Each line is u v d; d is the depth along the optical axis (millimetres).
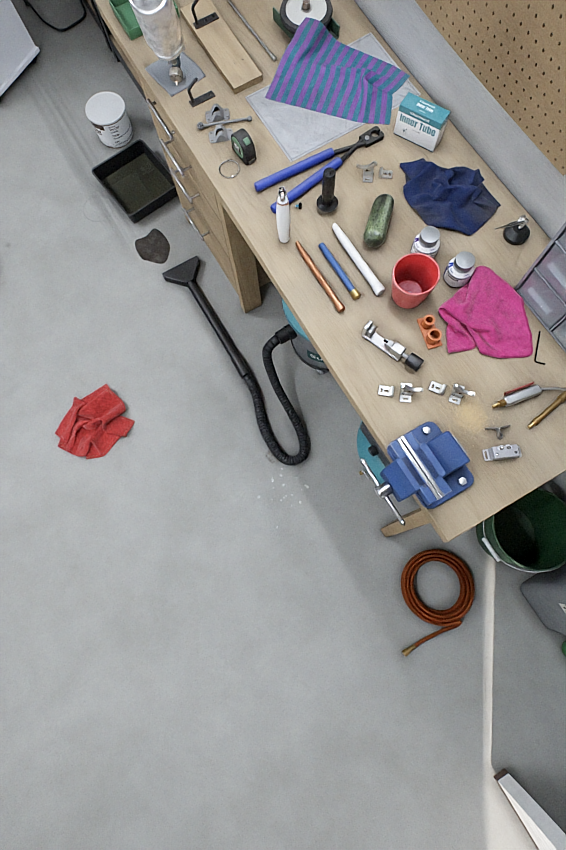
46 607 1965
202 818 1764
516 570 1942
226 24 1487
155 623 1935
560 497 1880
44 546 2027
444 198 1318
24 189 2488
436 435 1148
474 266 1275
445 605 1917
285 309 1856
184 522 2032
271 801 1769
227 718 1841
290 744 1812
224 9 1527
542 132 1129
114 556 2007
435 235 1221
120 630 1933
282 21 1446
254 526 2018
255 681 1870
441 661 1867
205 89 1453
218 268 2339
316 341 1236
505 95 1169
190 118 1428
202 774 1798
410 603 1887
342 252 1300
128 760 1817
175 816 1769
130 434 2139
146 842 1755
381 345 1218
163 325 2271
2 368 2239
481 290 1226
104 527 2038
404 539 1986
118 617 1946
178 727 1839
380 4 1433
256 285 2116
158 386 2193
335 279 1280
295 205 1335
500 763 1778
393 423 1174
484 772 1772
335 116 1411
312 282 1280
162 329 2265
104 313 2296
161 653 1906
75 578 1990
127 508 2055
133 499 2064
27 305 2319
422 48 1364
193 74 1467
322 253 1301
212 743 1822
